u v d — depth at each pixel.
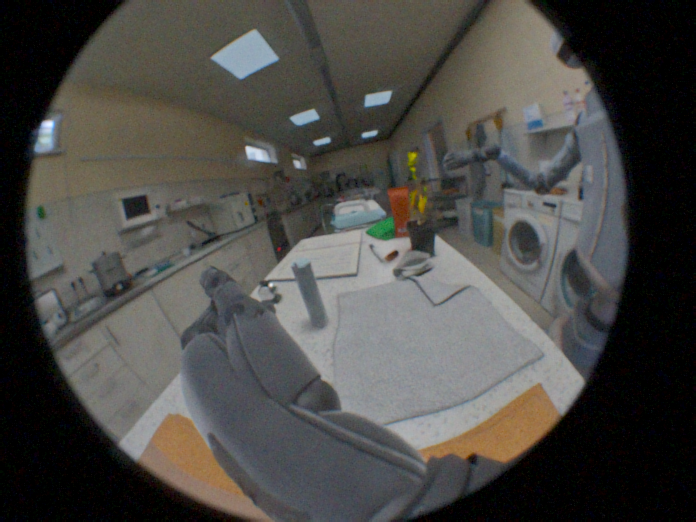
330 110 3.345
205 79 1.298
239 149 2.877
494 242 1.470
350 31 1.151
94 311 0.337
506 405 0.058
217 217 1.982
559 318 0.199
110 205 0.772
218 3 0.463
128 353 0.430
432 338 0.197
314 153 7.480
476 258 1.565
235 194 2.091
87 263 0.509
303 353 0.054
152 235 1.204
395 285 0.355
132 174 0.994
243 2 0.547
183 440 0.064
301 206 4.038
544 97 0.468
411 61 1.718
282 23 0.909
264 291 0.393
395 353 0.197
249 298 0.067
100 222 0.669
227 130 2.542
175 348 0.764
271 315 0.068
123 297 0.529
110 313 0.422
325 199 7.673
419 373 0.152
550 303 0.509
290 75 1.831
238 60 1.215
